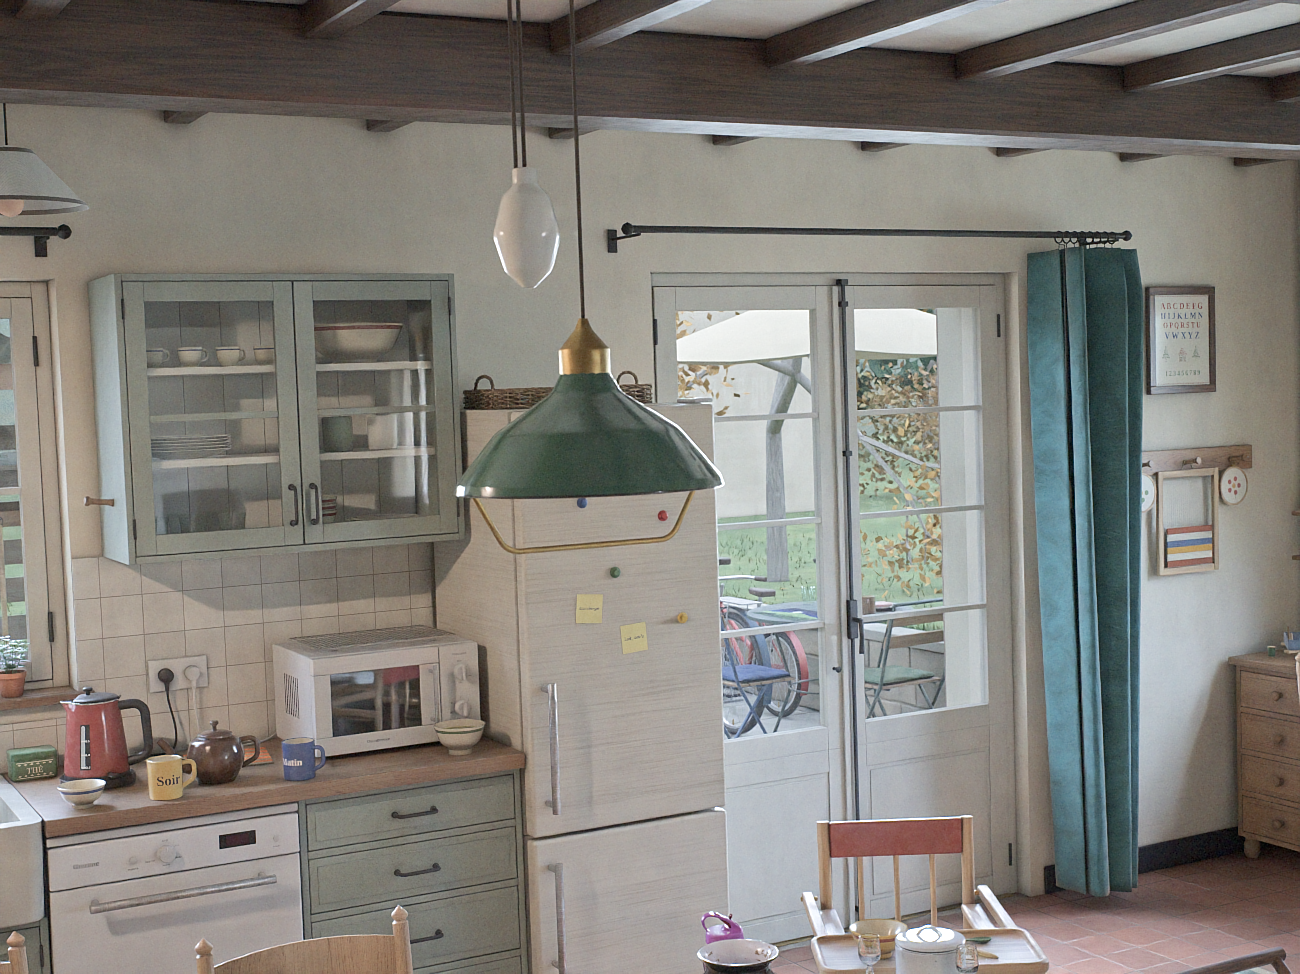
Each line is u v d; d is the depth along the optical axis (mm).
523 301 5214
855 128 4324
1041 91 4586
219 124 4764
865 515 5915
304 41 3643
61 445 4636
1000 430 6185
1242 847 6725
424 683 4675
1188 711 6578
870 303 5887
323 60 3664
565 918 4640
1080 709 6117
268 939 4299
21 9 3312
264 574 4862
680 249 5462
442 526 4772
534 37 3891
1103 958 5563
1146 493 6388
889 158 5829
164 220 4703
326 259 4921
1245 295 6638
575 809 4642
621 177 5354
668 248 5442
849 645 5899
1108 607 6011
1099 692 5959
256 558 4850
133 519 4375
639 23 3613
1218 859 6634
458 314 5117
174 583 4744
